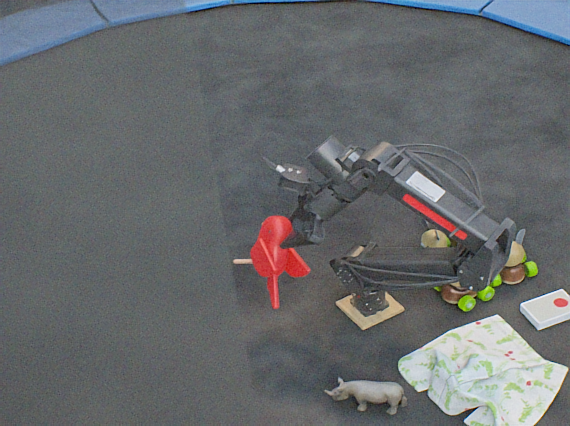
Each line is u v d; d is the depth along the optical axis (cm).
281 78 294.0
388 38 305.6
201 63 303.4
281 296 228.2
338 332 218.8
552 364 206.9
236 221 248.6
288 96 286.9
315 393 206.8
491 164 257.2
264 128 276.4
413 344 214.6
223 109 284.6
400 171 195.8
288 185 203.6
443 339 214.0
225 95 289.8
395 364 210.9
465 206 195.2
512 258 221.2
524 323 216.5
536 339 212.9
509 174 253.7
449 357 210.2
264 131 275.4
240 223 247.9
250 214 250.1
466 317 219.1
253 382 210.3
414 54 297.9
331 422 201.1
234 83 294.0
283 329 220.7
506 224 194.8
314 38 308.9
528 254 232.0
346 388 201.0
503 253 199.2
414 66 293.2
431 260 202.9
